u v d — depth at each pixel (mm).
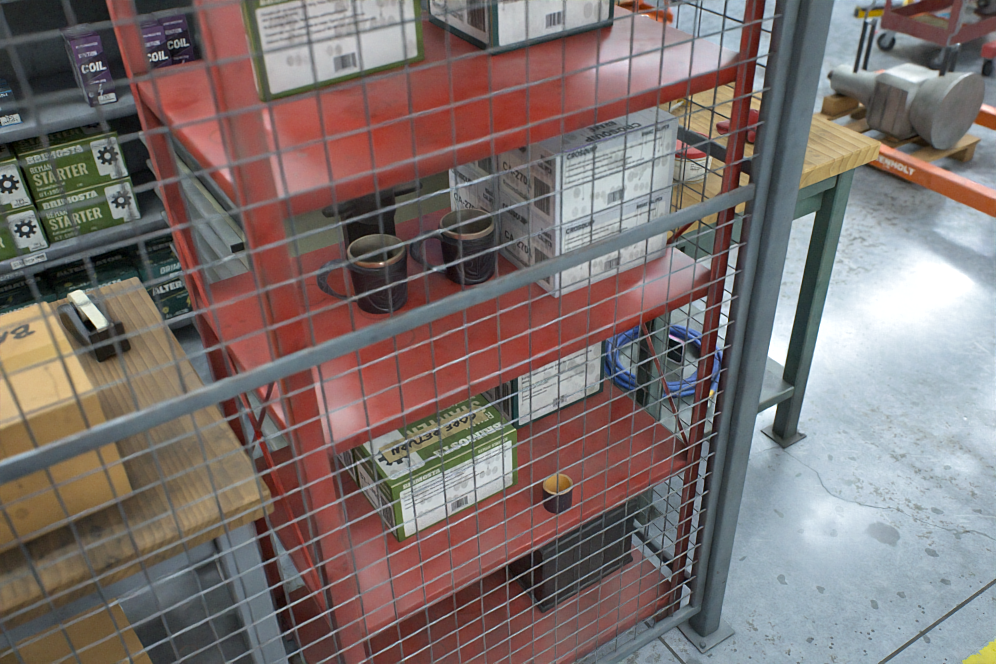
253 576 1358
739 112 1315
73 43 2455
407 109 1233
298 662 2068
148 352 1512
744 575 2230
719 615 2068
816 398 2747
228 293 1574
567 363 1878
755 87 4695
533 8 1387
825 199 2169
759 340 1595
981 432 2614
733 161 1360
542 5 1394
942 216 3594
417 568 1617
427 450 1654
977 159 3976
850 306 3124
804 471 2506
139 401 1412
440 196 2153
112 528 1206
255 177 1008
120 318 1592
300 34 1248
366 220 1599
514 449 1716
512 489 1764
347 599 1447
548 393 1894
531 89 1279
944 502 2406
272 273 1079
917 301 3138
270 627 1434
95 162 2637
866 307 3117
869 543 2302
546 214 1467
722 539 1893
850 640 2081
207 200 2116
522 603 2059
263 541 1980
